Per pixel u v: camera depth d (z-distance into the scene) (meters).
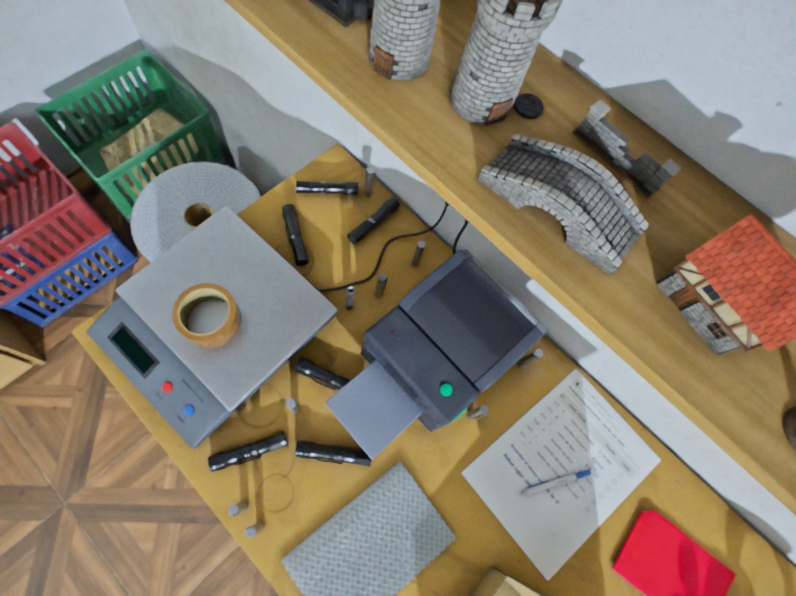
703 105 0.437
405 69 0.469
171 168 1.663
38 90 1.528
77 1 1.422
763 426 0.383
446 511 0.778
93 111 1.719
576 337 0.844
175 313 0.750
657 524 0.790
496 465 0.808
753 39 0.378
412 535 0.762
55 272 1.524
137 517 1.491
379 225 0.957
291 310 0.817
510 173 0.419
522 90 0.491
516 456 0.816
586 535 0.780
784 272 0.340
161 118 1.695
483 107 0.450
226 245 0.850
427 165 0.448
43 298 1.576
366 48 0.495
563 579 0.756
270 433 0.800
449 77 0.489
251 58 1.088
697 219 0.450
